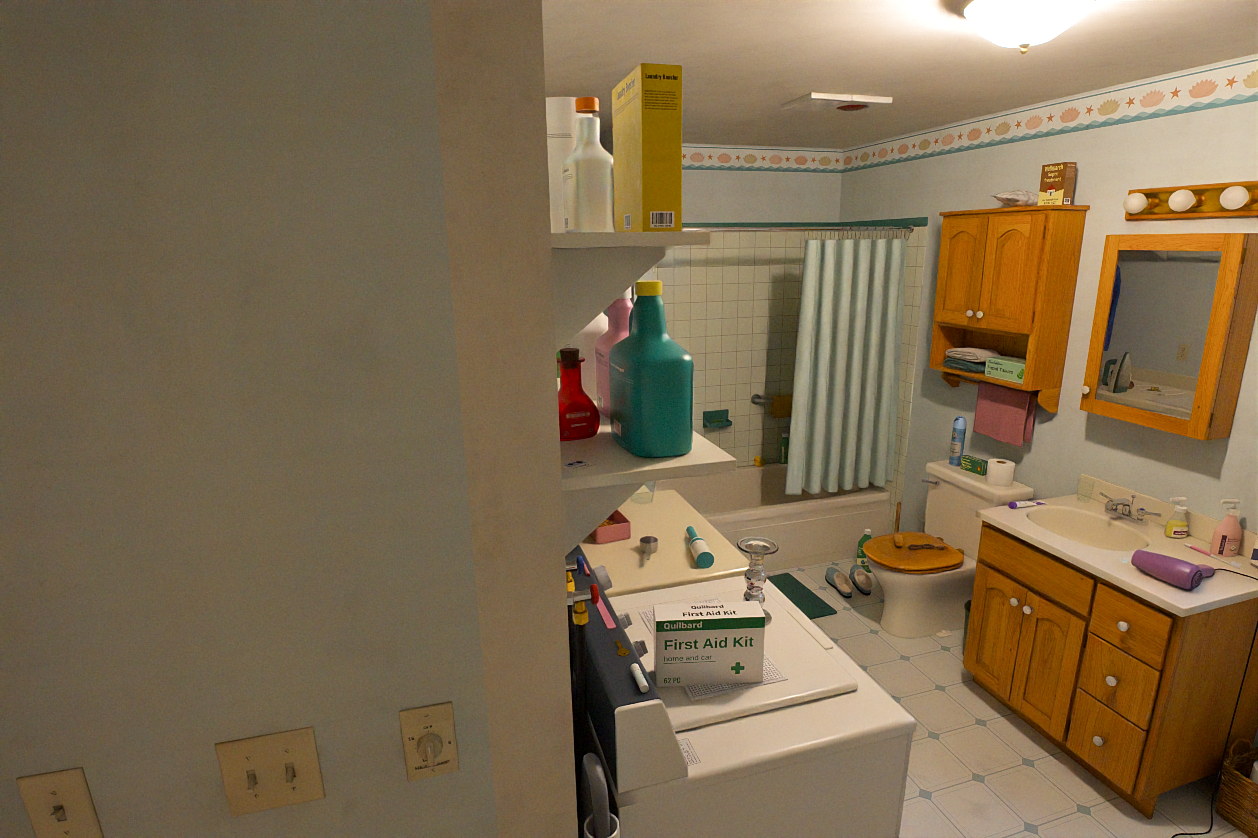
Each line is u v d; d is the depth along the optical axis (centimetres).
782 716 135.0
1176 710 201.8
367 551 81.5
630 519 235.2
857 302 360.1
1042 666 239.8
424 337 77.4
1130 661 206.8
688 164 390.6
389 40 69.1
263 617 79.8
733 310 420.5
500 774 94.7
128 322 68.4
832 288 352.3
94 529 72.1
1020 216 271.4
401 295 75.6
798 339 359.1
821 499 388.7
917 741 251.7
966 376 310.6
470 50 71.5
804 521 384.6
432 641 86.8
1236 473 220.8
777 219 415.1
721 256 409.5
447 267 76.3
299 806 87.0
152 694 78.1
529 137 75.4
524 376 81.9
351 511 79.8
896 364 383.2
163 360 70.2
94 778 78.4
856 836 136.9
